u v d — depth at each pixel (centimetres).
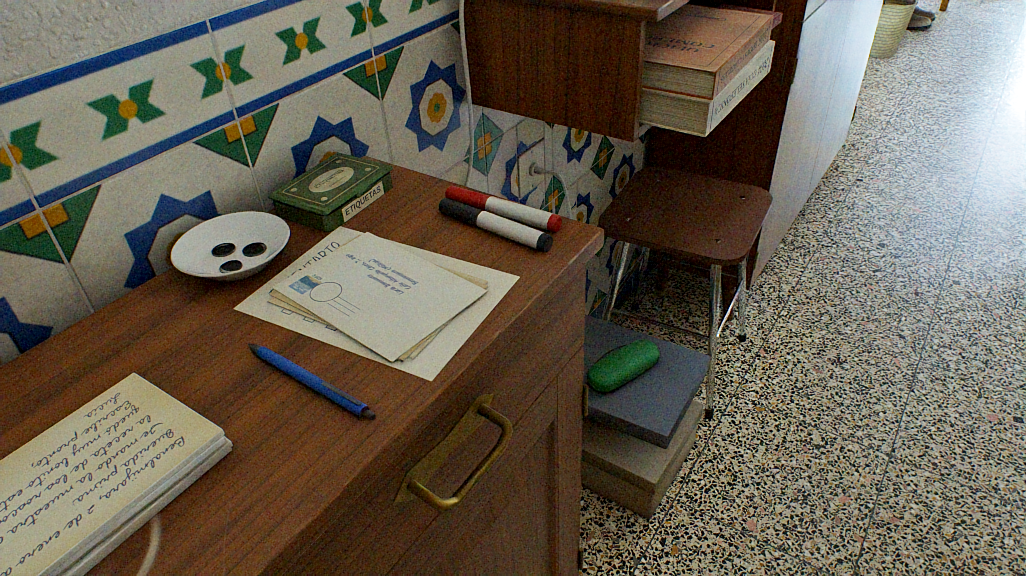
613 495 137.4
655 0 80.8
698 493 139.3
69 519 42.4
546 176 128.7
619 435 136.5
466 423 61.1
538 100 94.7
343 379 54.9
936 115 271.3
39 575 39.6
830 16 150.3
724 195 148.4
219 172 70.7
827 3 143.9
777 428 151.6
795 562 126.9
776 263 199.1
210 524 44.9
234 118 70.2
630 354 131.5
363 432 50.5
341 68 79.8
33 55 54.2
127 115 61.2
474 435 63.5
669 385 130.3
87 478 44.8
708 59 86.3
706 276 174.9
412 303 61.4
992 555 126.5
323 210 70.5
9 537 41.6
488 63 96.1
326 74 78.3
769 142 147.6
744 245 133.5
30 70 54.4
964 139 254.6
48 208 58.2
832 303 184.2
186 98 65.3
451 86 97.4
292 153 77.7
